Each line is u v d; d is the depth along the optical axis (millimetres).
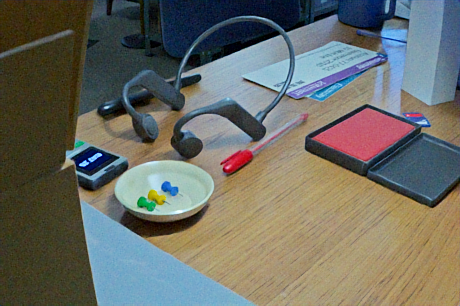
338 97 689
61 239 254
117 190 474
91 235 362
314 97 686
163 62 2790
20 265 240
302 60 785
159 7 1168
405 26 948
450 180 525
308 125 625
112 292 317
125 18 3422
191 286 324
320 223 475
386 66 781
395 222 475
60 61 207
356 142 565
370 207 494
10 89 195
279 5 1319
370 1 901
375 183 527
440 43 636
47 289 257
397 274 418
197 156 567
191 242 453
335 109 660
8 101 198
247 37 1287
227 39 1247
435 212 486
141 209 483
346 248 446
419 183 521
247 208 493
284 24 1346
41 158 229
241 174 540
